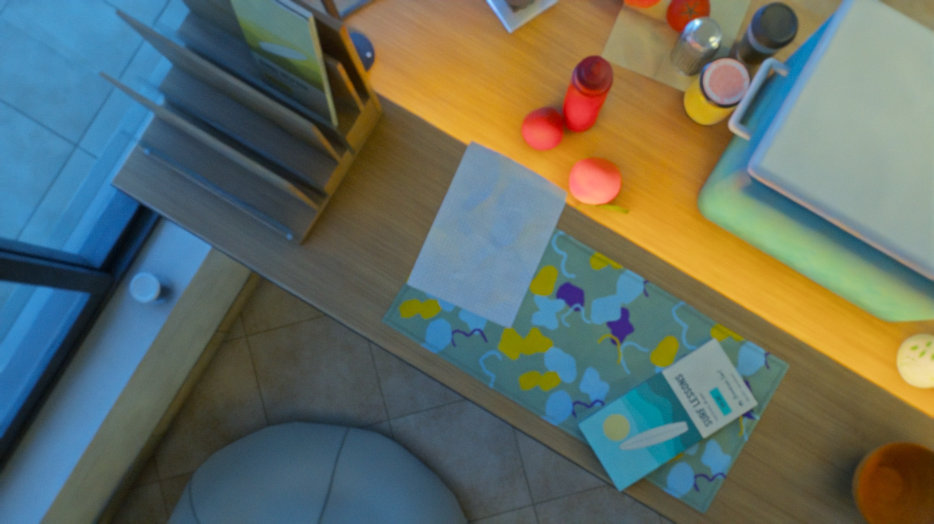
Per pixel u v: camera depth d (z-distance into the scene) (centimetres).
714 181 99.3
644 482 89.6
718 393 89.3
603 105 107.8
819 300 106.0
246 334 195.8
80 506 170.4
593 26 108.6
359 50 107.5
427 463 193.6
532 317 90.8
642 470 88.7
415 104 107.9
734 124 91.8
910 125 82.2
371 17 108.7
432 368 90.5
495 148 107.5
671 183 107.1
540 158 107.4
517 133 107.6
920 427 89.9
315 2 108.9
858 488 84.2
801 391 90.2
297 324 195.9
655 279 91.1
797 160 81.9
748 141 91.7
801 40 108.4
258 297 196.4
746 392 89.4
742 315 90.8
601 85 90.8
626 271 91.1
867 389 90.2
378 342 90.8
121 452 175.3
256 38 73.7
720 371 89.5
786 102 83.2
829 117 82.2
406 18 108.7
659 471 89.6
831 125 82.2
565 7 108.8
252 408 194.5
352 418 194.3
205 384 195.0
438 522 177.9
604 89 91.5
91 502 175.2
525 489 193.1
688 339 90.6
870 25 82.9
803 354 90.5
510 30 107.7
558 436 89.9
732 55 108.3
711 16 108.5
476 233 91.4
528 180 92.0
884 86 82.4
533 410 90.1
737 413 89.2
